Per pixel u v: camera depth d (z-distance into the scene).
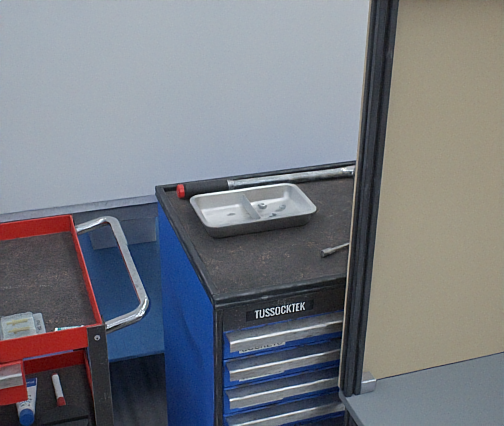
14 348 1.316
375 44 1.150
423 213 1.353
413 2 1.169
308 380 1.505
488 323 1.526
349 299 1.371
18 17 1.753
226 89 1.985
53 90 1.850
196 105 1.979
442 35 1.209
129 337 2.416
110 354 2.341
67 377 1.835
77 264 1.592
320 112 2.098
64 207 1.997
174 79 1.930
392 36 1.148
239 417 1.507
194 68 1.934
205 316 1.472
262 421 1.503
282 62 1.999
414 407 1.429
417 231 1.367
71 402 1.760
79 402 1.760
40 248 1.647
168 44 1.887
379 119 1.211
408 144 1.279
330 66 2.046
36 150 1.902
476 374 1.514
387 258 1.372
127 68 1.882
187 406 1.774
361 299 1.363
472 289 1.472
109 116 1.921
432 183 1.330
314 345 1.496
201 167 2.060
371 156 1.230
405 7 1.168
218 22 1.901
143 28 1.851
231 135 2.046
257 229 1.596
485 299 1.494
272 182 1.781
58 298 1.483
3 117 1.842
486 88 1.280
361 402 1.439
